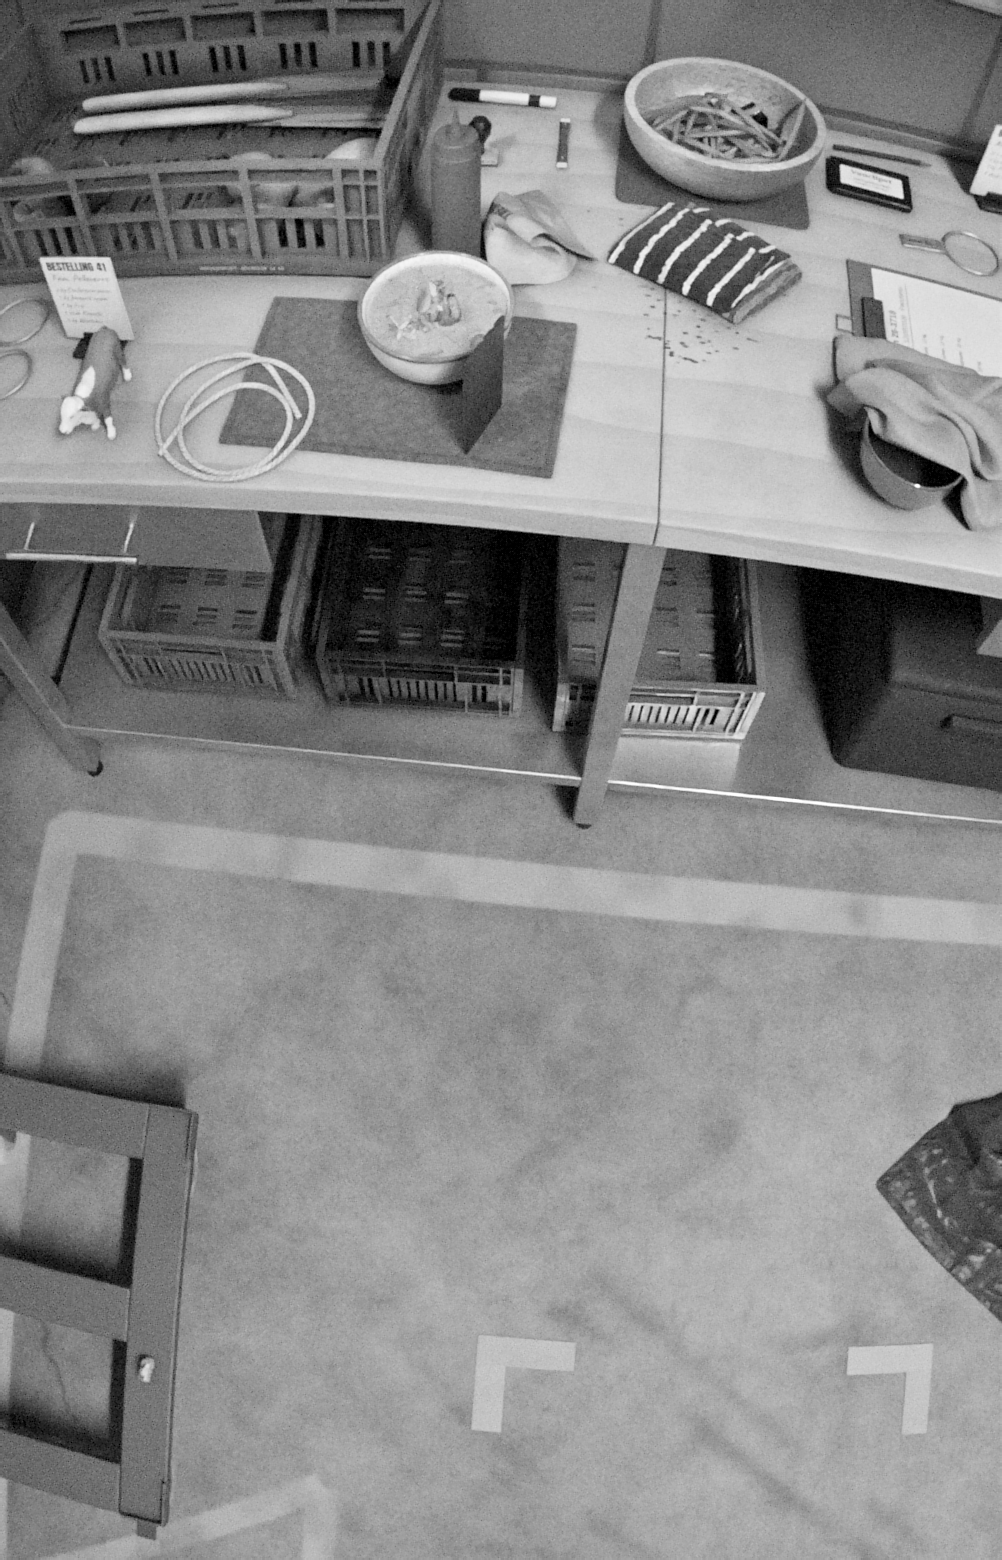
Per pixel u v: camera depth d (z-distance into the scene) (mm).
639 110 1170
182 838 1755
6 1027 1609
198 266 1059
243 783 1800
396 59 1182
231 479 973
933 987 1766
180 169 932
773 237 1164
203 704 1630
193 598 1682
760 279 1097
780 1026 1725
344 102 1136
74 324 1003
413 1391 1471
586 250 1114
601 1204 1602
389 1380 1474
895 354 1086
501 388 1000
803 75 1202
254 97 1177
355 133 1172
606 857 1806
